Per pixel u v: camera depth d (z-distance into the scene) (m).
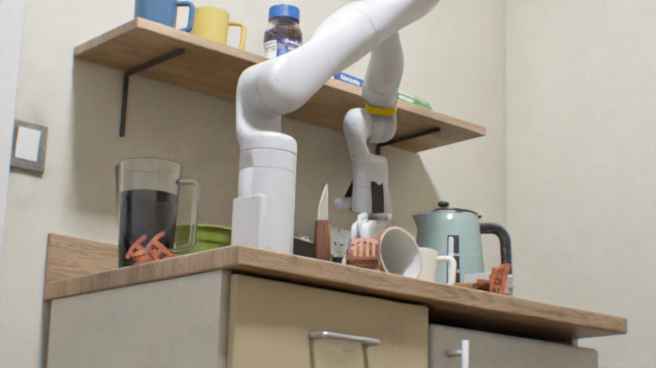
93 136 2.354
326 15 2.813
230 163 2.563
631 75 2.900
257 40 2.665
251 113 2.067
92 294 2.109
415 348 2.059
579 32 3.043
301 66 2.054
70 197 2.299
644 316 2.750
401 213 2.871
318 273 1.910
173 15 2.328
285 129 2.677
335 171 2.755
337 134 2.777
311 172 2.707
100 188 2.346
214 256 1.856
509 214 3.105
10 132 2.221
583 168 2.957
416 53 2.992
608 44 2.968
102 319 2.071
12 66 2.245
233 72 2.412
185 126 2.502
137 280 2.001
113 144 2.381
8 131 2.219
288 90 2.025
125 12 2.448
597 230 2.893
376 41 2.202
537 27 3.149
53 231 2.264
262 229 1.972
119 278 2.042
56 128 2.303
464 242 2.498
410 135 2.773
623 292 2.805
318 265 1.913
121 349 2.011
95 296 2.101
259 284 1.864
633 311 2.775
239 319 1.829
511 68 3.191
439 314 2.222
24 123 2.249
